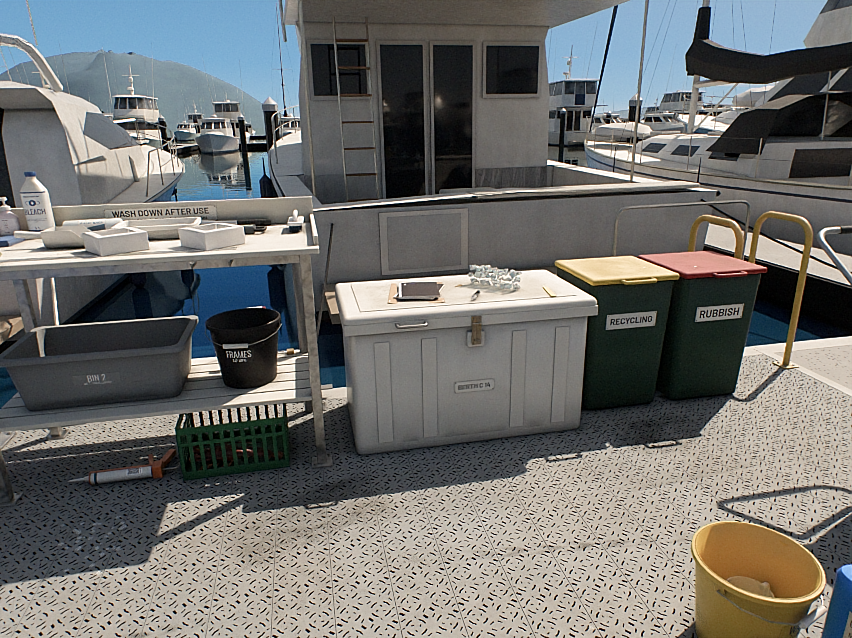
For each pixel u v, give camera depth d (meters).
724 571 1.621
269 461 2.350
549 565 1.822
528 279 2.717
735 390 2.972
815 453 2.402
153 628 1.618
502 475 2.291
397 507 2.118
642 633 1.586
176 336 2.545
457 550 1.893
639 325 2.667
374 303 2.394
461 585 1.749
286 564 1.846
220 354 2.325
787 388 2.983
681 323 2.721
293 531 2.002
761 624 1.378
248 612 1.671
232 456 2.332
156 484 2.274
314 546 1.924
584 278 2.606
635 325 2.663
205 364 2.625
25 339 2.305
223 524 2.037
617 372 2.733
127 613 1.670
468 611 1.656
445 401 2.447
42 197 2.314
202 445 2.266
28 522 2.066
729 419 2.687
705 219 3.177
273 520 2.053
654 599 1.685
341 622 1.627
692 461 2.362
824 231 2.296
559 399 2.551
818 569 1.423
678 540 1.920
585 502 2.120
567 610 1.653
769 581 1.574
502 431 2.548
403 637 1.575
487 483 2.242
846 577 1.397
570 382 2.542
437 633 1.586
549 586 1.739
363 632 1.593
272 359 2.393
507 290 2.545
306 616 1.649
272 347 2.374
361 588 1.745
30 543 1.961
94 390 2.216
